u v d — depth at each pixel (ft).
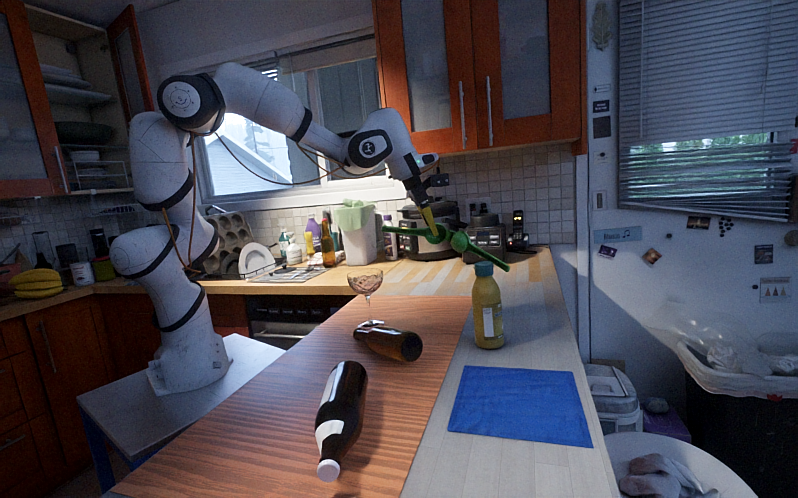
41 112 6.575
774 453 4.424
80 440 6.082
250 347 3.591
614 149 5.391
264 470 1.731
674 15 4.802
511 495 1.475
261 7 6.623
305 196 7.042
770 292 5.149
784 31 4.513
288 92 2.817
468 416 1.967
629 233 5.537
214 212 7.777
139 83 7.219
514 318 3.181
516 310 3.352
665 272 5.499
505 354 2.587
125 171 8.115
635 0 4.892
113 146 7.837
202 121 2.574
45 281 5.723
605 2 5.066
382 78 5.105
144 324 6.161
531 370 2.346
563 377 2.237
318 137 3.246
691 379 4.928
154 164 2.628
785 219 4.838
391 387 2.312
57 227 7.635
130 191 8.424
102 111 8.143
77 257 7.295
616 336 5.881
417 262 5.579
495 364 2.469
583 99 4.427
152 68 7.604
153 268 2.603
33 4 6.742
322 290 4.846
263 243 7.580
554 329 2.896
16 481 5.316
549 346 2.637
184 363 2.888
